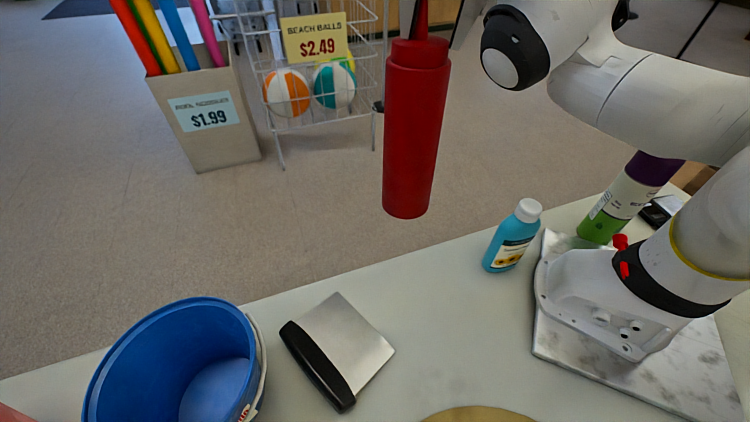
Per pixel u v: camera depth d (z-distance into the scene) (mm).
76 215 1684
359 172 1941
